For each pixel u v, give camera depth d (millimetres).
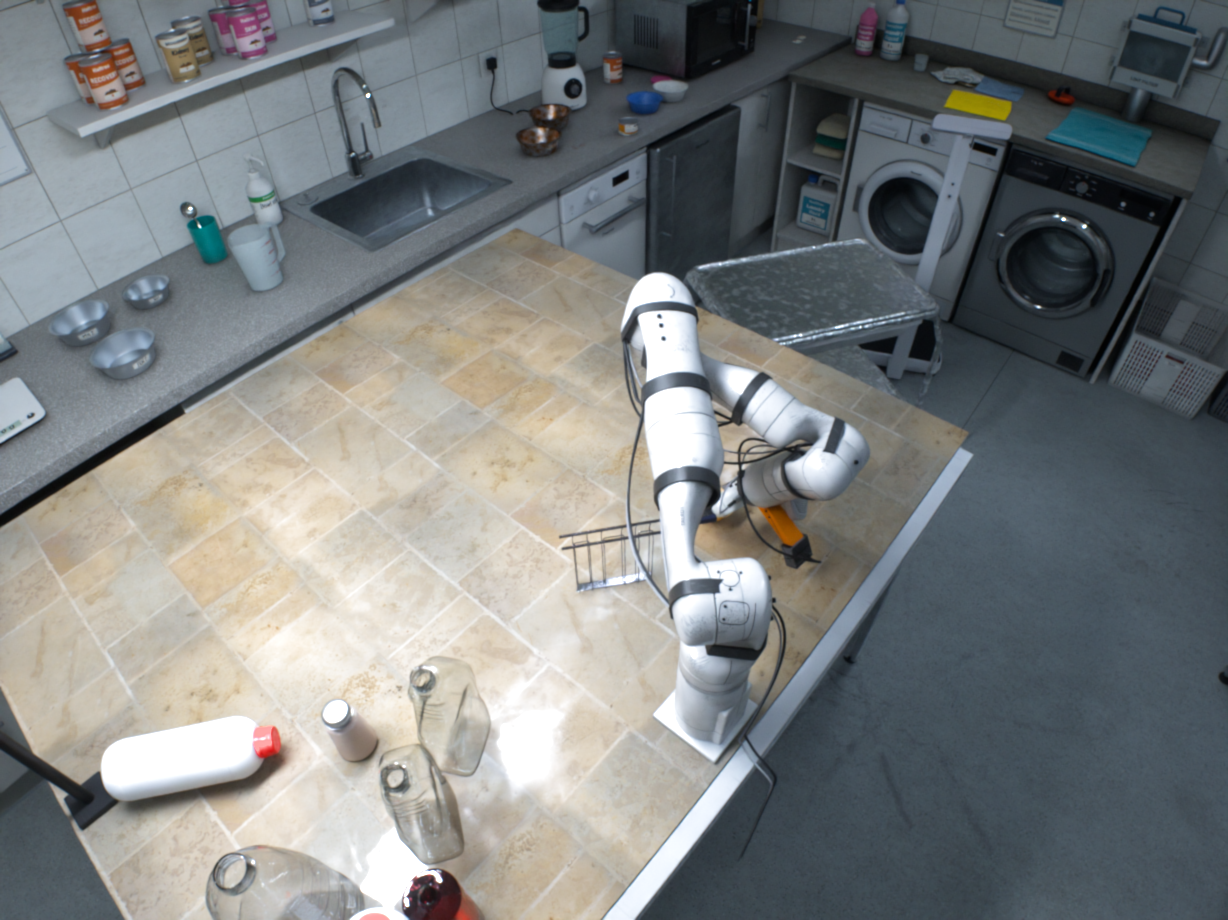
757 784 1814
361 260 1895
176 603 1166
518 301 1750
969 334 3108
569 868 881
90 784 938
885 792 1783
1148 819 1681
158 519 1295
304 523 1283
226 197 2034
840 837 1712
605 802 938
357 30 1855
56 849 1692
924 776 1806
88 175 1713
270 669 1081
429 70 2359
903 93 2767
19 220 1632
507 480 1344
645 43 2815
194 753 904
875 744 1873
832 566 1191
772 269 2067
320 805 938
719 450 873
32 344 1694
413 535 1259
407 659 1092
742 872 1666
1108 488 2467
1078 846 1653
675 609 790
